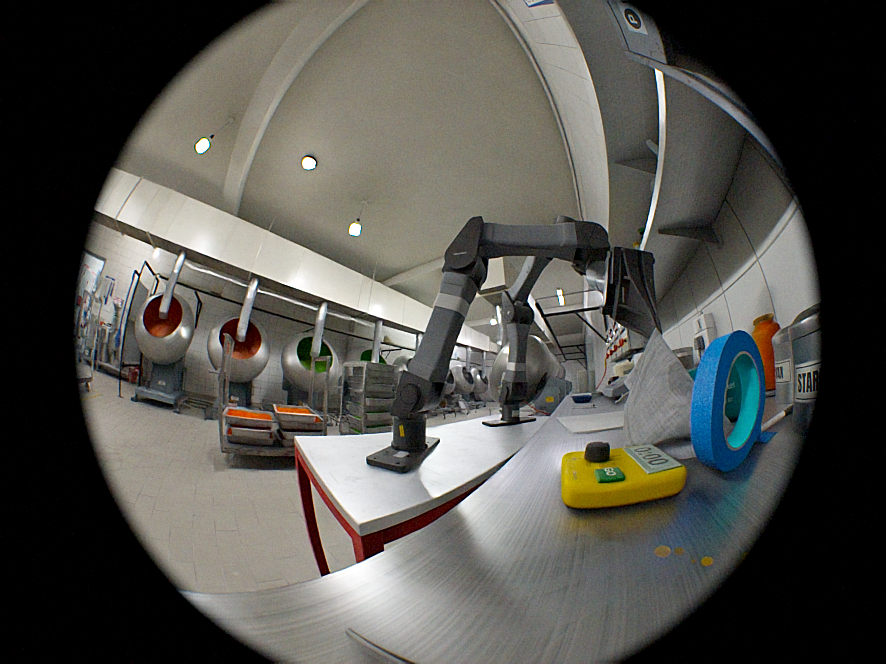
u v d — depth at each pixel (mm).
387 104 1302
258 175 1718
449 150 1965
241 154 1127
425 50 710
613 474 76
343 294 3775
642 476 65
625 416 170
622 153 369
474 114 1462
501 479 137
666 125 94
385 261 4504
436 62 853
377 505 159
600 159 885
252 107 638
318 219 2986
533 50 512
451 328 363
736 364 51
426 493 198
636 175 424
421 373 350
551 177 2174
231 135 874
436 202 2862
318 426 1796
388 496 182
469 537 69
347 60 668
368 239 3705
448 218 3211
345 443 351
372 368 2592
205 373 2390
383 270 4891
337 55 572
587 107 584
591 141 856
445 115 1490
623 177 459
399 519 150
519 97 1175
